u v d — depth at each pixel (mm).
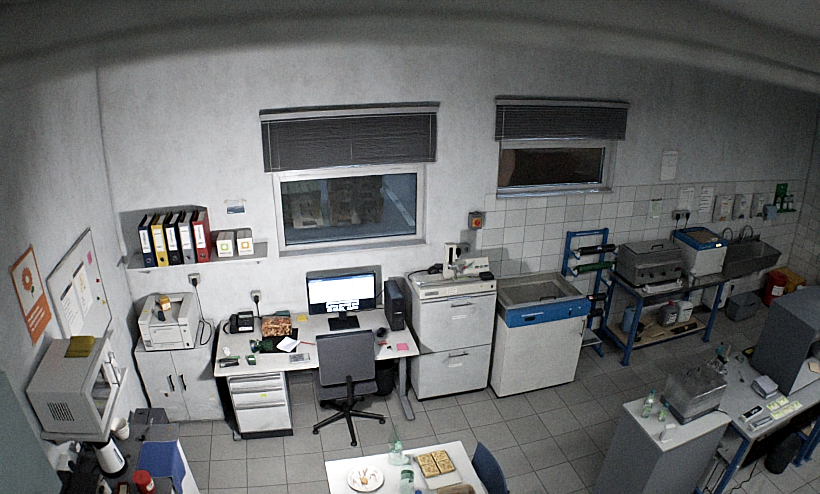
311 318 4095
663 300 5190
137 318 3846
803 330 2535
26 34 364
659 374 4424
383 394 4285
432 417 4049
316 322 4040
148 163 3429
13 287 1837
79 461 2170
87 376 1923
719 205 4804
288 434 3794
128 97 3210
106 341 2202
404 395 4253
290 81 3476
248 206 3744
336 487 2481
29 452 1292
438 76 3713
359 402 4221
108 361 2184
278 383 3560
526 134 4021
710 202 4850
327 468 2610
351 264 4125
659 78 4150
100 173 3218
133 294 3763
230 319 4042
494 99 3881
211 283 3897
